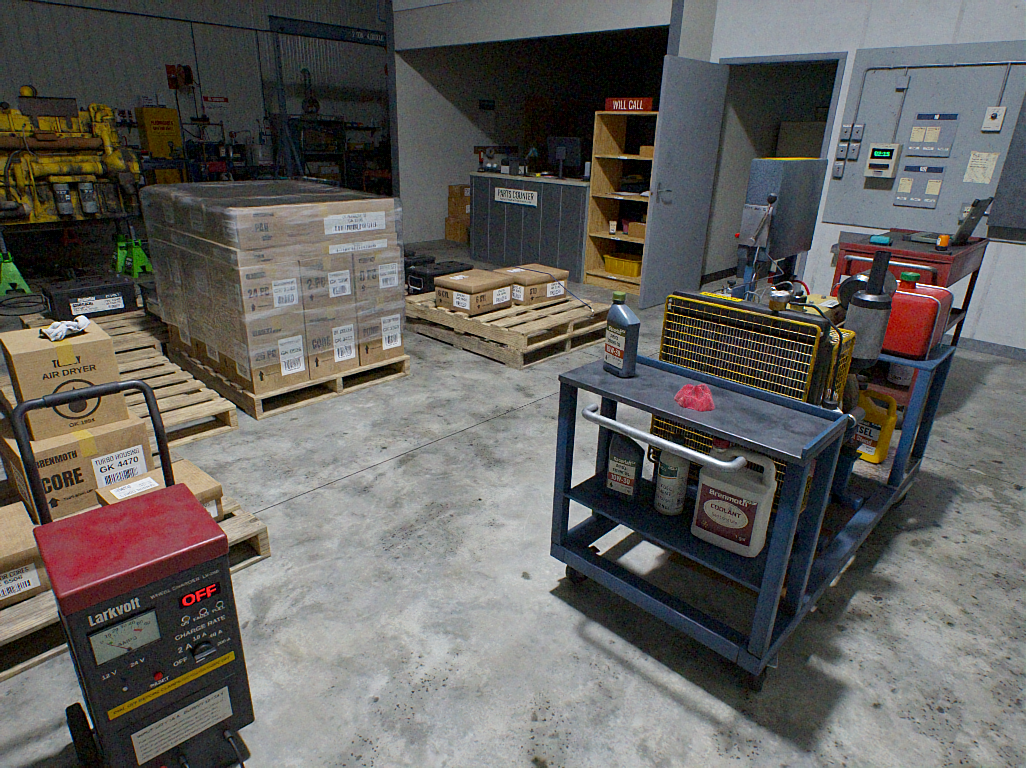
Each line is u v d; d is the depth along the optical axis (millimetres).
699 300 1864
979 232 4648
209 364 3729
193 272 3546
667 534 1822
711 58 5670
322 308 3521
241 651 1486
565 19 5962
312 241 3370
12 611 1861
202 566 1357
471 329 4420
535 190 6742
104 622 1253
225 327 3423
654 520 1886
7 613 1853
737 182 6691
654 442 1621
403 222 8513
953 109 4572
